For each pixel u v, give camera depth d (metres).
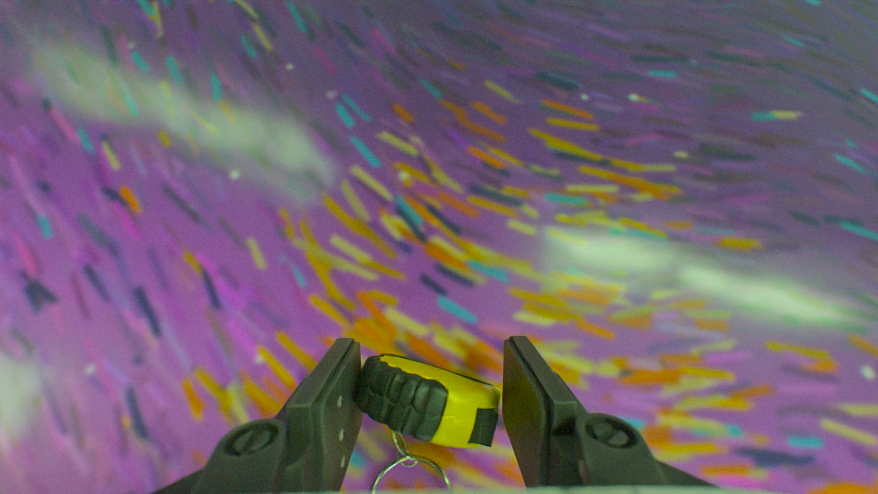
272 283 0.131
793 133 0.150
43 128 0.147
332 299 0.129
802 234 0.138
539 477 0.072
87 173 0.142
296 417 0.067
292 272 0.132
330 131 0.148
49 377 0.121
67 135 0.146
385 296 0.130
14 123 0.147
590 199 0.141
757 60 0.160
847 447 0.118
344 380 0.086
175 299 0.129
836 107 0.154
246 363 0.123
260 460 0.056
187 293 0.129
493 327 0.127
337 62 0.157
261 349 0.124
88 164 0.143
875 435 0.119
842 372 0.124
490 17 0.165
